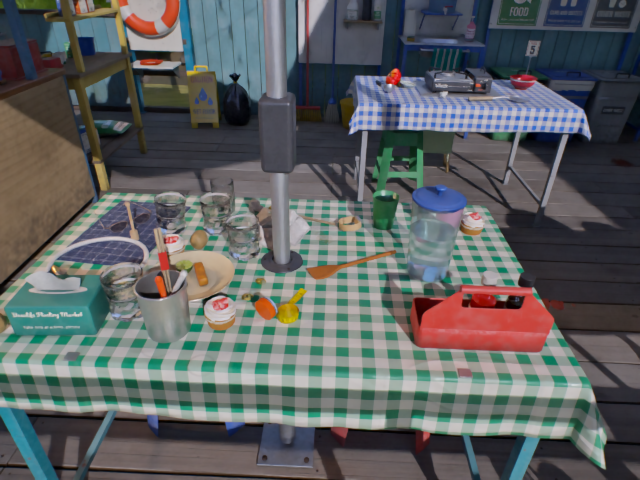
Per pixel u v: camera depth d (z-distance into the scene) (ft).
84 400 2.887
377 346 2.926
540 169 11.947
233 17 14.005
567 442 5.078
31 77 7.572
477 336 2.832
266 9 2.708
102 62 9.983
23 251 7.468
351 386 2.756
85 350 2.841
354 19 13.378
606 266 8.110
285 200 3.380
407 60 14.476
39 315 2.837
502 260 3.813
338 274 3.591
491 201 10.276
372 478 4.677
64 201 8.556
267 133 3.044
